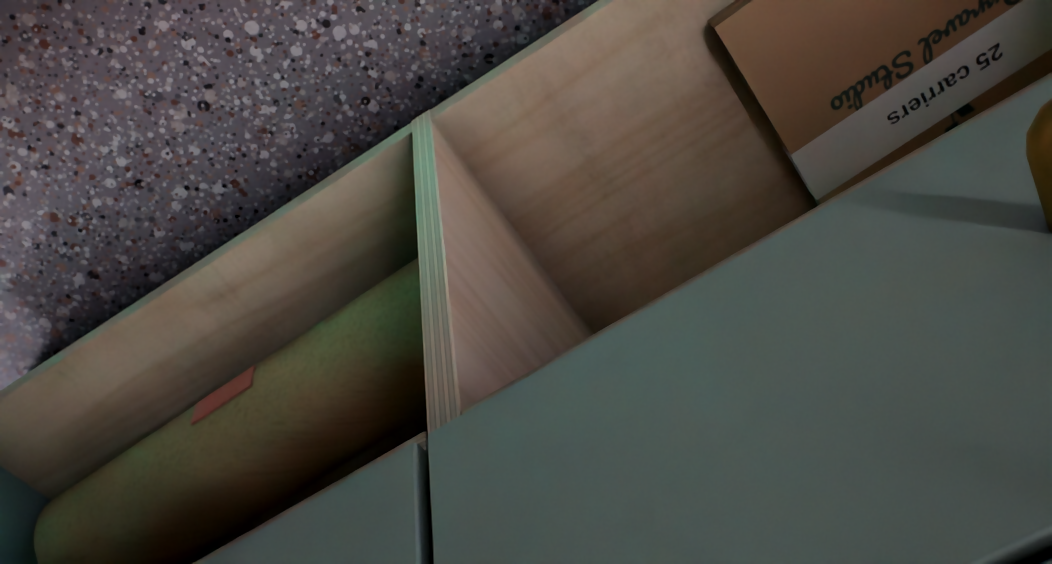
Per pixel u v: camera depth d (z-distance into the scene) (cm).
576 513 26.9
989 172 27.6
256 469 65.2
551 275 71.8
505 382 44.7
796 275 29.0
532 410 31.4
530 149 65.6
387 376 62.5
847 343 25.9
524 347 51.9
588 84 63.4
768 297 29.0
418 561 29.2
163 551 68.3
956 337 24.0
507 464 30.1
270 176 75.5
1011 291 24.1
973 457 21.3
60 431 73.5
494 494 29.4
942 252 26.4
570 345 64.3
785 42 62.1
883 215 28.8
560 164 66.6
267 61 70.3
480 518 28.9
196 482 65.8
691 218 70.7
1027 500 19.9
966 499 20.7
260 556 34.0
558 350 59.8
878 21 62.2
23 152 71.5
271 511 81.6
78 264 77.5
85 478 72.3
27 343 81.0
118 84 69.6
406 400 63.6
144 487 67.0
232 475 65.4
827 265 28.6
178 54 69.0
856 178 68.9
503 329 49.8
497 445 31.1
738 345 28.2
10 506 73.3
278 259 67.6
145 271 78.7
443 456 32.3
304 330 71.4
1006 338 23.1
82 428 73.6
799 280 28.8
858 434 23.5
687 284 34.6
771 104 64.5
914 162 29.8
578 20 61.3
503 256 60.0
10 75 68.2
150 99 70.6
